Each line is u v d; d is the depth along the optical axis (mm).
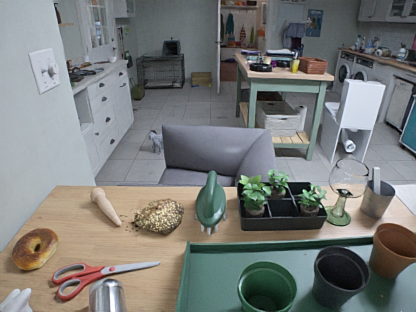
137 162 2619
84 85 1926
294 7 4823
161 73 5580
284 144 2552
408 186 702
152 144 2974
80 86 1862
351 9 4799
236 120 3619
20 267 453
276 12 4897
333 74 5529
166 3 4827
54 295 417
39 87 650
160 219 553
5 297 408
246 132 1513
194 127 1560
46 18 663
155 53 5351
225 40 8441
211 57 5400
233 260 492
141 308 407
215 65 5475
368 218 590
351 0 4711
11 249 502
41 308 395
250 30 8255
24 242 486
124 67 2922
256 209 541
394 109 3356
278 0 4774
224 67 7301
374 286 425
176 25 5055
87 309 399
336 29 5021
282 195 609
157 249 521
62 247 515
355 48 4622
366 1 4162
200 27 5078
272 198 619
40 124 668
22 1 567
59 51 741
